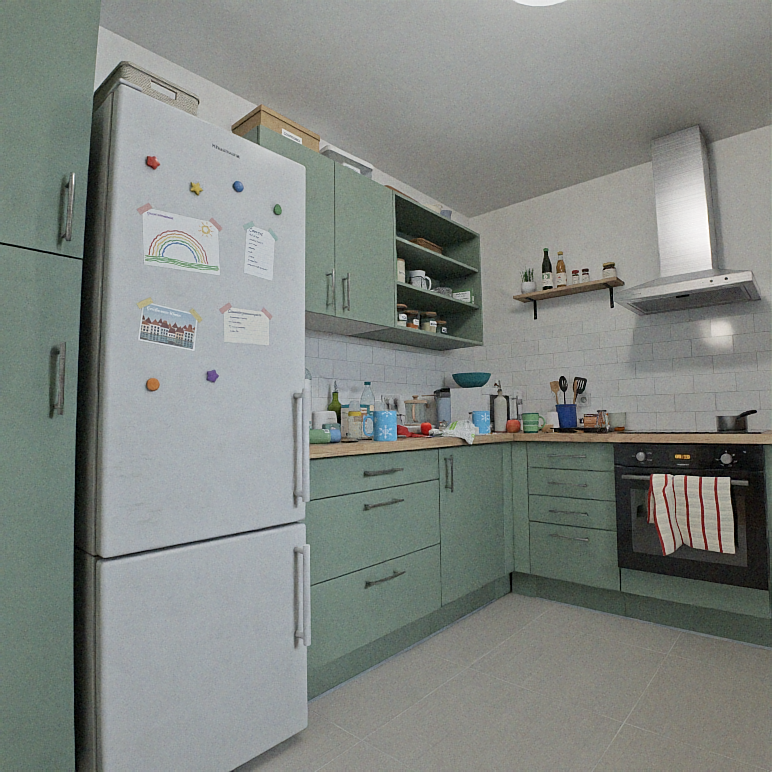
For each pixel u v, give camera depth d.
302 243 1.601
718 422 2.390
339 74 2.116
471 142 2.671
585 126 2.517
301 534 1.524
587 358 3.061
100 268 1.198
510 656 2.022
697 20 1.799
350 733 1.528
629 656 1.983
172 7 1.727
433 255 2.790
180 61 2.005
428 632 2.214
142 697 1.139
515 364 3.389
